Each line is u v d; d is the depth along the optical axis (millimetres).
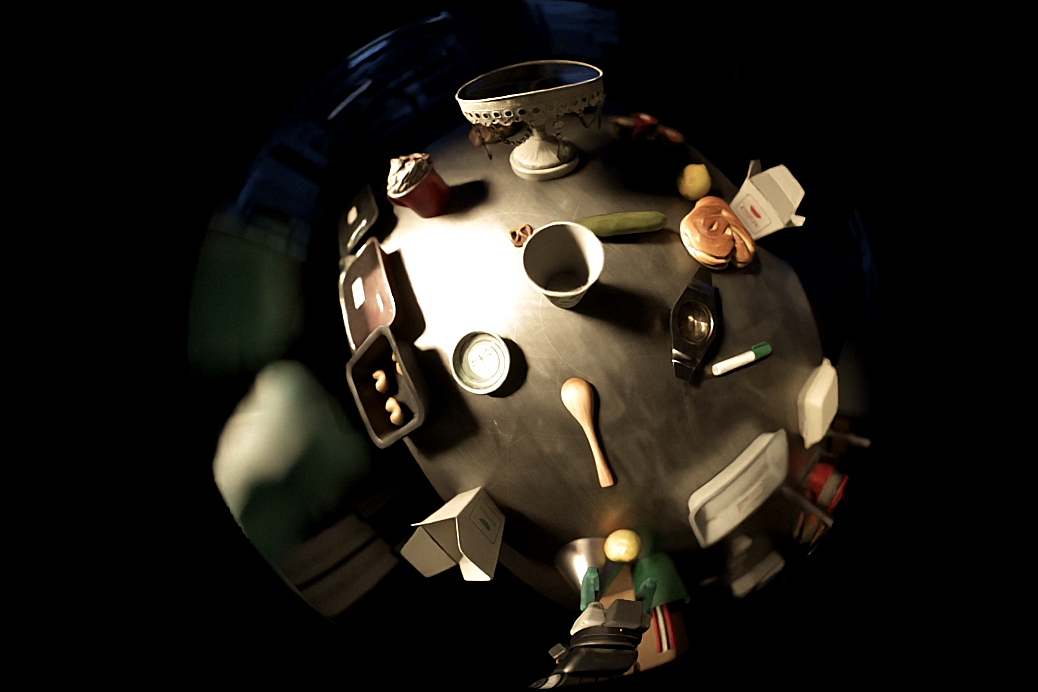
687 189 220
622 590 217
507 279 298
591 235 170
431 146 368
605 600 210
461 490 295
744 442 211
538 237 187
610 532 244
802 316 188
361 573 157
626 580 221
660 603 99
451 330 311
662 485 236
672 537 219
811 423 131
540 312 286
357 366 288
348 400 1461
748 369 220
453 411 303
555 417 274
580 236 185
